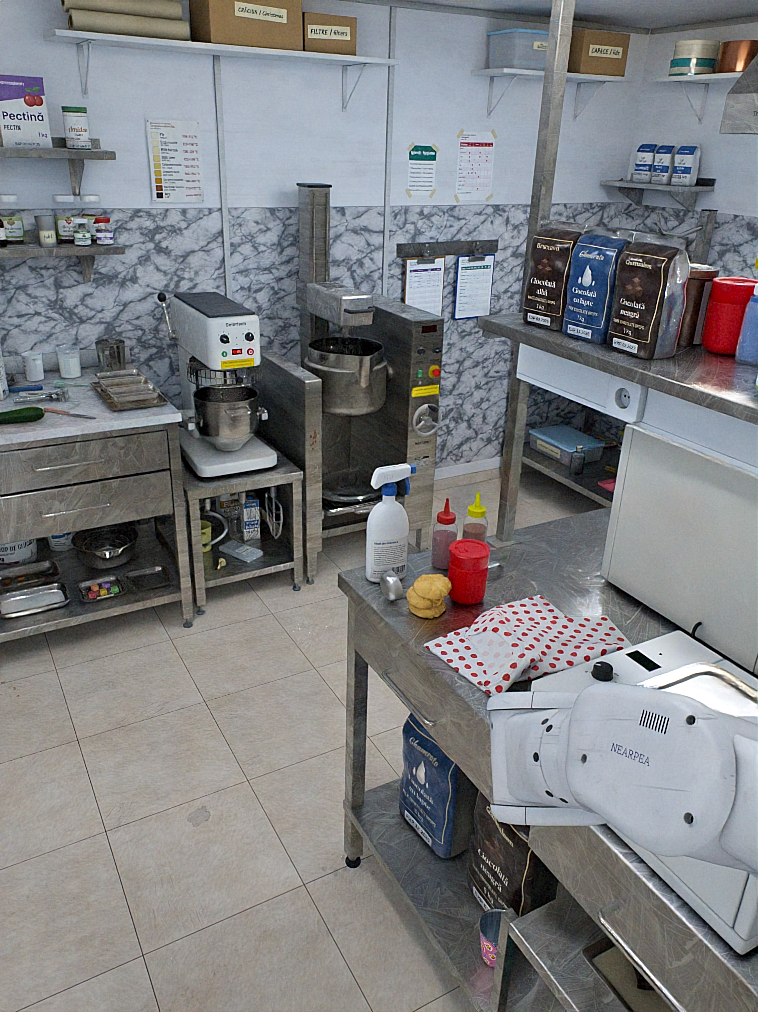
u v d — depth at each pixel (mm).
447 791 1860
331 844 2249
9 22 2781
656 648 1353
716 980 1020
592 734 613
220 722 2695
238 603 3376
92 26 2756
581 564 1896
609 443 4644
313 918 2038
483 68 3687
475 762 1450
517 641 1514
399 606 1702
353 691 1924
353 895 2102
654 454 1617
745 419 1161
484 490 4540
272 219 3474
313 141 3435
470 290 4069
